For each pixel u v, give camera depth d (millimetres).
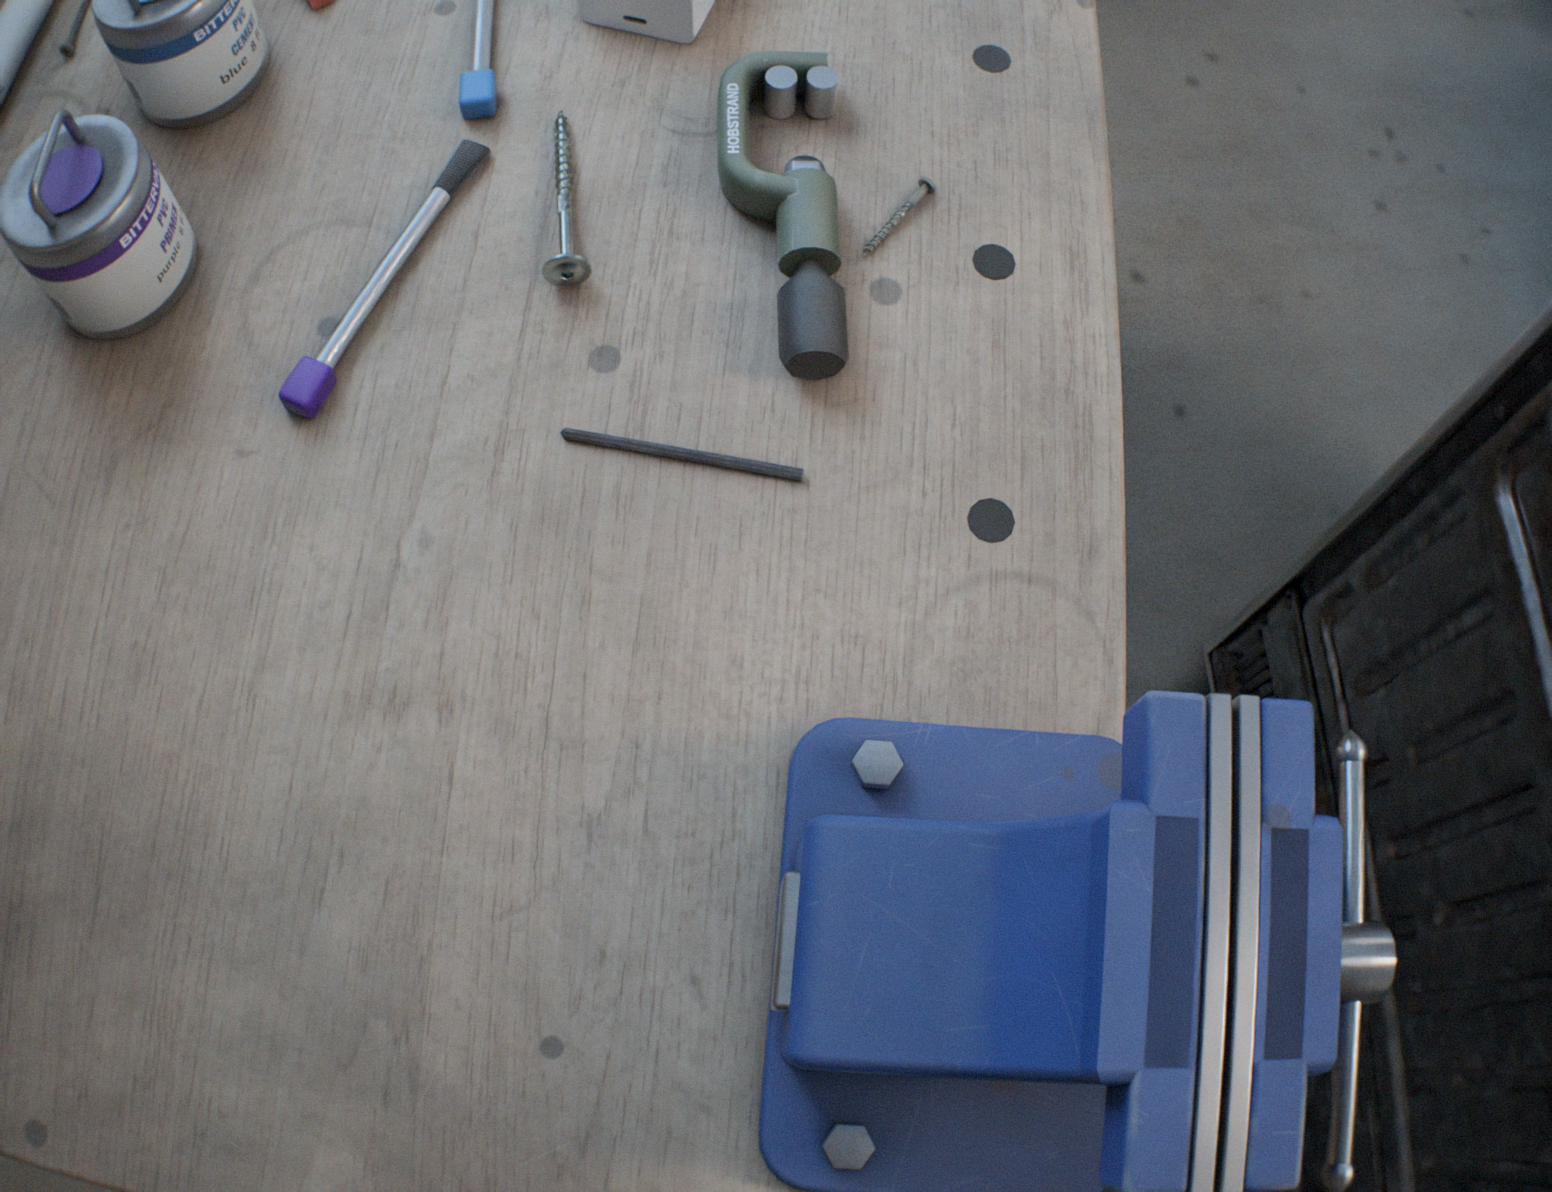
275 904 458
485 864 466
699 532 510
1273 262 1623
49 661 485
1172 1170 320
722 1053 447
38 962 444
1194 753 358
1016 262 555
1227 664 1365
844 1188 419
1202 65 1735
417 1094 437
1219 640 1350
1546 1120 748
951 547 511
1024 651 498
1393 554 986
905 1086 431
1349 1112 393
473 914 460
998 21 604
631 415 526
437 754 479
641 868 468
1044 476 522
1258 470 1521
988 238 559
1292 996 336
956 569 508
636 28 590
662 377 532
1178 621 1456
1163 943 341
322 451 518
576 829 472
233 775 473
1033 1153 423
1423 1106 930
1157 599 1464
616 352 535
